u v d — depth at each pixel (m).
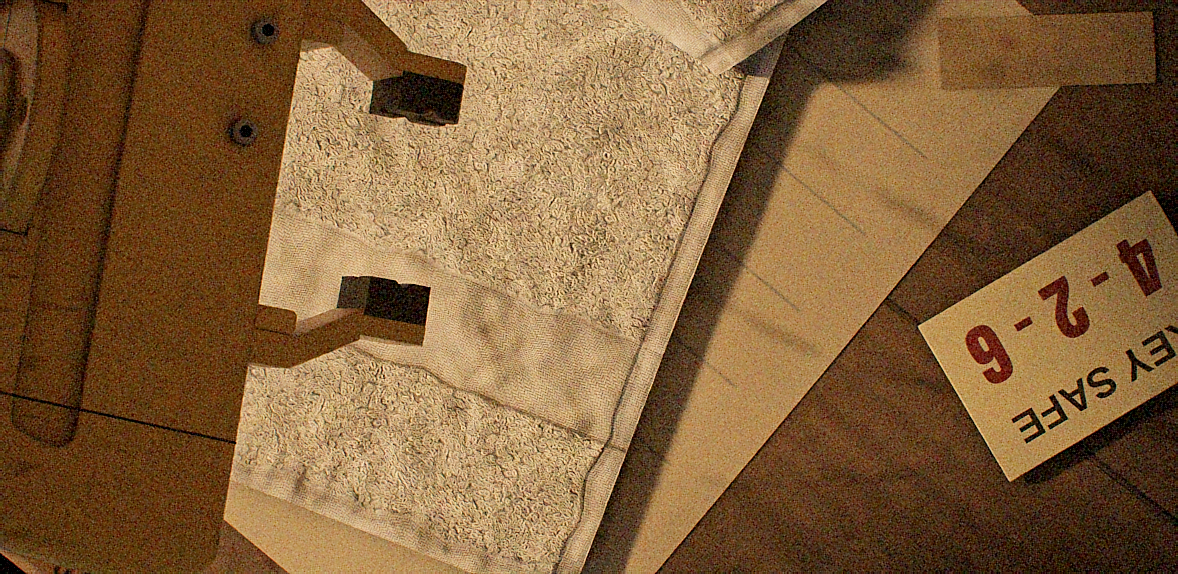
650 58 0.790
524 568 0.786
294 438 0.788
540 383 0.787
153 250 0.649
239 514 0.791
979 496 0.791
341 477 0.787
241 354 0.660
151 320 0.649
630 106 0.790
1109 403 0.788
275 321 0.671
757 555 0.791
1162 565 0.790
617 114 0.790
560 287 0.788
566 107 0.790
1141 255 0.789
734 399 0.792
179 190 0.652
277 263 0.789
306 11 0.669
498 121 0.790
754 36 0.778
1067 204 0.794
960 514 0.791
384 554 0.791
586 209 0.789
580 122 0.790
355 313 0.682
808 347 0.792
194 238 0.654
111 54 0.648
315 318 0.692
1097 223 0.790
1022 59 0.795
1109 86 0.795
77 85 0.644
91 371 0.643
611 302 0.788
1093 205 0.794
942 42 0.795
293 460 0.787
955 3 0.795
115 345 0.645
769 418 0.792
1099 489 0.791
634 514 0.791
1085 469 0.791
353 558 0.791
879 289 0.793
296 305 0.789
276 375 0.788
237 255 0.658
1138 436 0.791
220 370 0.657
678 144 0.789
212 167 0.656
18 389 0.638
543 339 0.788
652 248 0.788
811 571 0.790
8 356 0.634
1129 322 0.789
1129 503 0.791
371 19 0.683
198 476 0.654
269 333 0.670
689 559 0.791
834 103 0.795
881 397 0.792
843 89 0.795
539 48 0.791
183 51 0.653
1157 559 0.790
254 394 0.788
